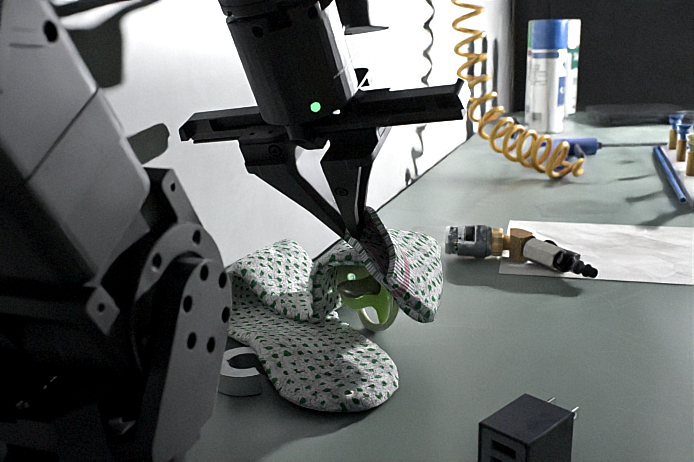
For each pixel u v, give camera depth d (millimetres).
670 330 459
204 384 245
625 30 2635
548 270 577
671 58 2619
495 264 599
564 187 874
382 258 424
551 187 876
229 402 388
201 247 254
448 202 818
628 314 487
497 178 939
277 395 393
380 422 363
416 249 446
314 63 352
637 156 1060
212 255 262
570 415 315
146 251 226
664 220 714
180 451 233
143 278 222
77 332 226
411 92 368
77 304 202
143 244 229
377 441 346
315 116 366
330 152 382
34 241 191
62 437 226
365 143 379
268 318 479
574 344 444
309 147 391
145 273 223
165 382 222
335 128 377
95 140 202
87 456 223
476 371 413
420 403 380
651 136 1241
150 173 237
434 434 350
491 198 830
